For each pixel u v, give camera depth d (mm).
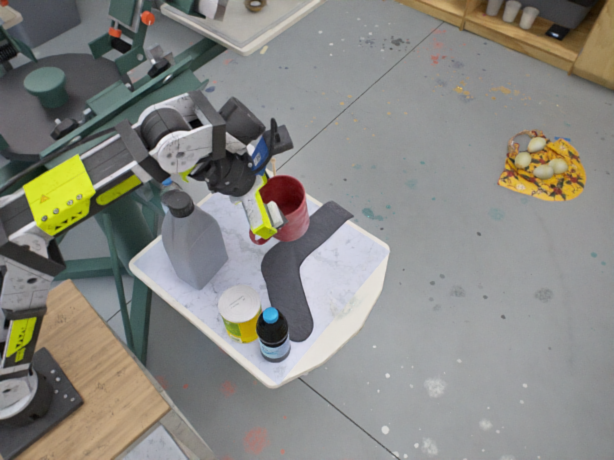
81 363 897
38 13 2774
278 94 2638
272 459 1592
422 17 3062
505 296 1934
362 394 1713
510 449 1609
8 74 1309
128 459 1364
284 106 2583
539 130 2477
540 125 2498
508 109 2568
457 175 2302
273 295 973
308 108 2573
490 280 1976
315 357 907
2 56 1305
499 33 2828
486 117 2532
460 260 2031
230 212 1101
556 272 1997
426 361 1782
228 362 1780
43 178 570
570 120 2519
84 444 817
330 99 2615
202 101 594
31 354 705
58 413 831
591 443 1620
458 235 2104
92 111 982
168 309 1903
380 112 2555
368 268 1016
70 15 2935
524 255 2045
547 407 1687
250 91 2653
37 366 879
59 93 1214
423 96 2628
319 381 1740
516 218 2156
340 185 2267
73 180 560
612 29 2419
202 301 972
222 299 863
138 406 853
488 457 1595
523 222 2143
